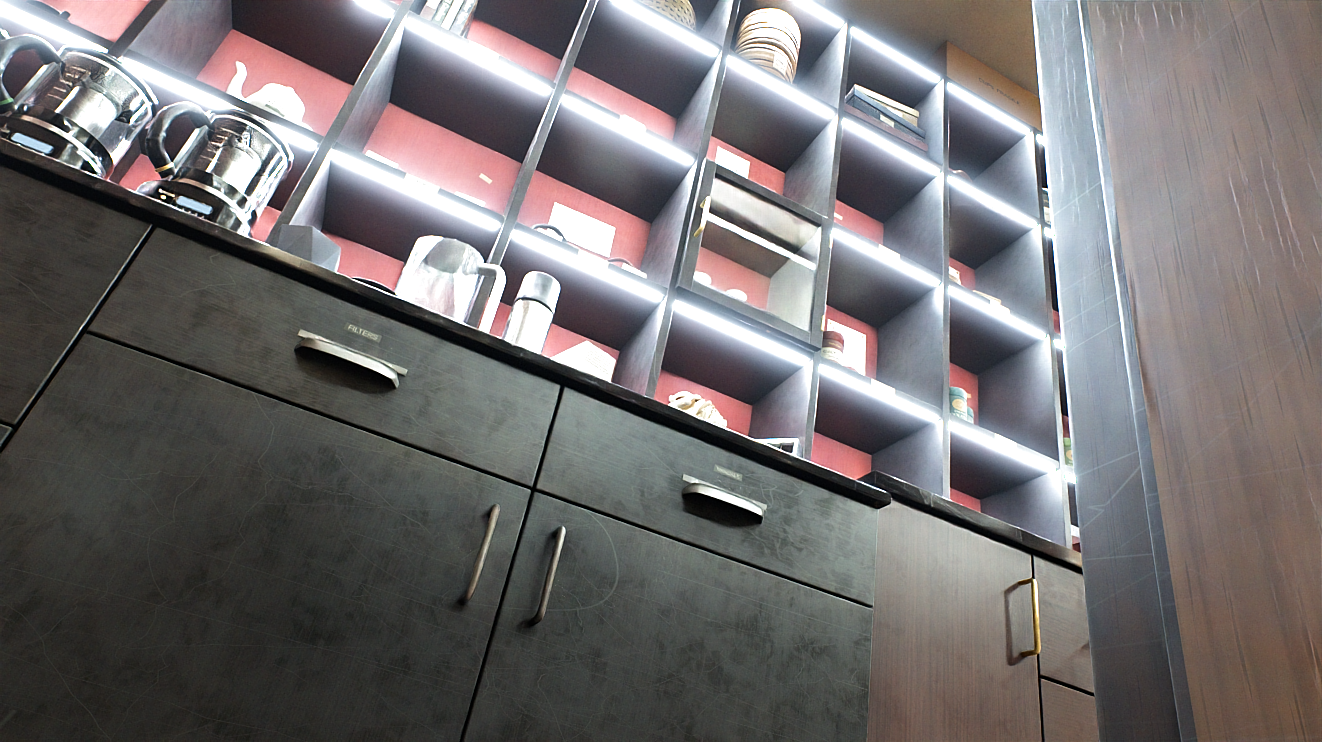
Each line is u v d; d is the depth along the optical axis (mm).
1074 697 1434
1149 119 140
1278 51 121
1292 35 120
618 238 2102
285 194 1690
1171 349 118
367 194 1638
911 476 1958
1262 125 118
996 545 1508
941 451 1887
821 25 2497
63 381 931
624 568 1121
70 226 1005
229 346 1024
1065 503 1984
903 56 2532
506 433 1131
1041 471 2056
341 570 969
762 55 2307
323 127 1874
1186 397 113
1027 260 2447
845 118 2268
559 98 1843
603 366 1261
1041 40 200
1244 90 124
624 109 2309
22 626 826
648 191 2070
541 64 2247
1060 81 187
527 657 1017
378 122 1943
